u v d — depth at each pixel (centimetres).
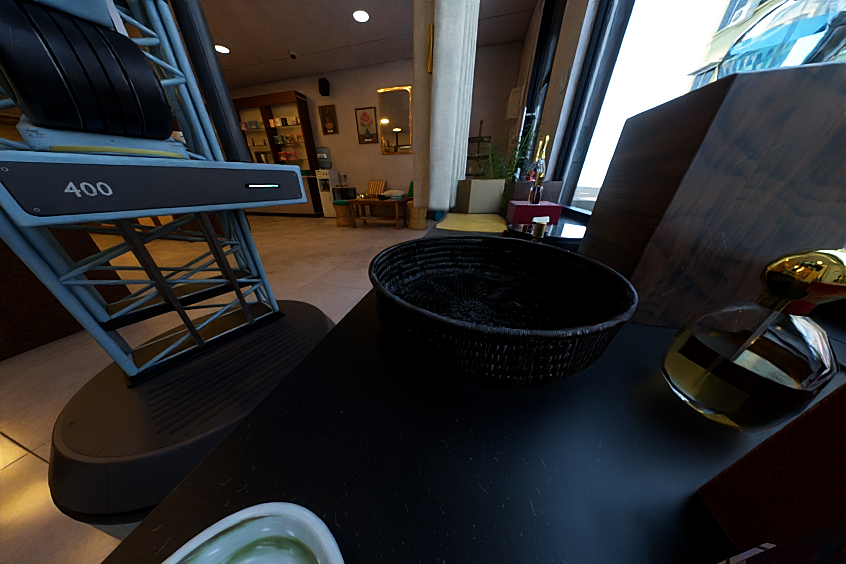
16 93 25.3
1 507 51.0
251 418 16.0
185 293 53.1
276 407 16.7
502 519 11.1
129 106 30.5
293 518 9.7
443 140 96.4
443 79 87.0
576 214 94.4
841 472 7.6
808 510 8.2
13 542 45.9
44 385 82.1
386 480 12.6
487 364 15.5
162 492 35.5
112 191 27.7
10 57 23.0
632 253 23.8
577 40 105.2
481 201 111.8
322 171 422.0
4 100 30.4
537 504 11.6
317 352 22.1
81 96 27.2
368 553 10.1
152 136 35.4
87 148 28.5
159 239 299.7
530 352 14.1
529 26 263.4
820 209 17.7
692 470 12.8
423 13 85.6
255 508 9.9
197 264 204.3
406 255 34.8
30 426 68.1
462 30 81.3
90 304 40.6
